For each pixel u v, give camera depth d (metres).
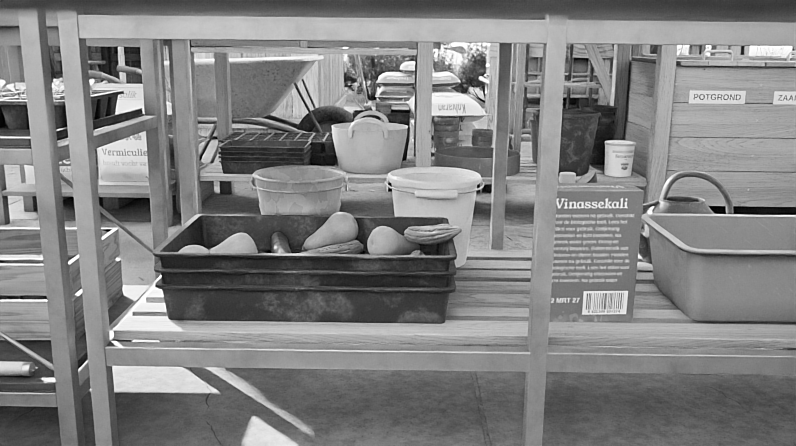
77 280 1.537
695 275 1.371
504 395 1.678
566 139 3.166
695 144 3.094
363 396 1.666
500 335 1.322
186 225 1.526
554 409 1.617
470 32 1.173
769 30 1.169
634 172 3.467
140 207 3.473
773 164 3.110
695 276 1.371
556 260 1.357
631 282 1.376
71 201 3.582
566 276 1.366
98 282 1.272
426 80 3.020
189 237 1.524
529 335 1.298
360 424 1.545
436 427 1.536
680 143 3.093
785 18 0.080
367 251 1.608
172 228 3.101
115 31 1.178
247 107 4.044
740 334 1.337
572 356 1.295
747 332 1.346
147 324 1.353
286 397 1.657
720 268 1.359
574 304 1.379
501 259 1.801
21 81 3.241
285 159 3.166
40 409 1.592
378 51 3.001
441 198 1.608
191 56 3.020
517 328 1.353
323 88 5.971
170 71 3.221
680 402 1.654
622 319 1.392
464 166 3.177
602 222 1.346
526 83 4.816
